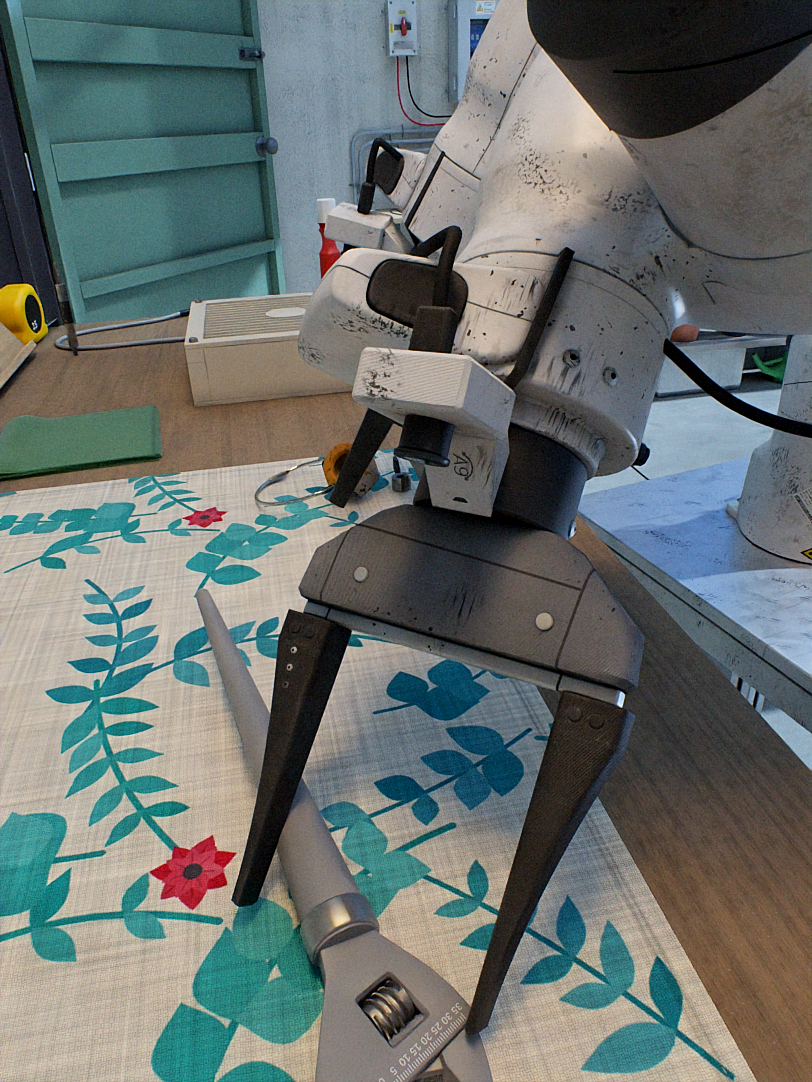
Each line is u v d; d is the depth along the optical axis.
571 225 0.262
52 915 0.284
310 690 0.285
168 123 2.320
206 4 2.350
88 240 2.158
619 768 0.342
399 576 0.275
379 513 0.289
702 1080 0.227
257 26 2.512
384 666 0.409
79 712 0.385
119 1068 0.236
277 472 0.641
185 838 0.314
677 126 0.193
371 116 2.864
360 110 2.847
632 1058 0.234
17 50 1.829
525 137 0.279
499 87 0.401
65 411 0.808
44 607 0.471
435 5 2.739
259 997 0.255
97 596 0.481
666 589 0.796
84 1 1.991
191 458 0.679
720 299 0.271
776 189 0.204
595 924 0.274
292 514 0.571
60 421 0.765
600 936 0.270
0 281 2.073
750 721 0.364
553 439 0.262
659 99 0.186
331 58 2.751
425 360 0.213
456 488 0.257
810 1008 0.246
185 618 0.456
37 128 1.917
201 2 2.332
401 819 0.319
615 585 0.474
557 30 0.188
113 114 2.143
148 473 0.653
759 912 0.277
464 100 0.426
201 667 0.414
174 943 0.273
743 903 0.281
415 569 0.273
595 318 0.253
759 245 0.226
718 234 0.230
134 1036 0.245
